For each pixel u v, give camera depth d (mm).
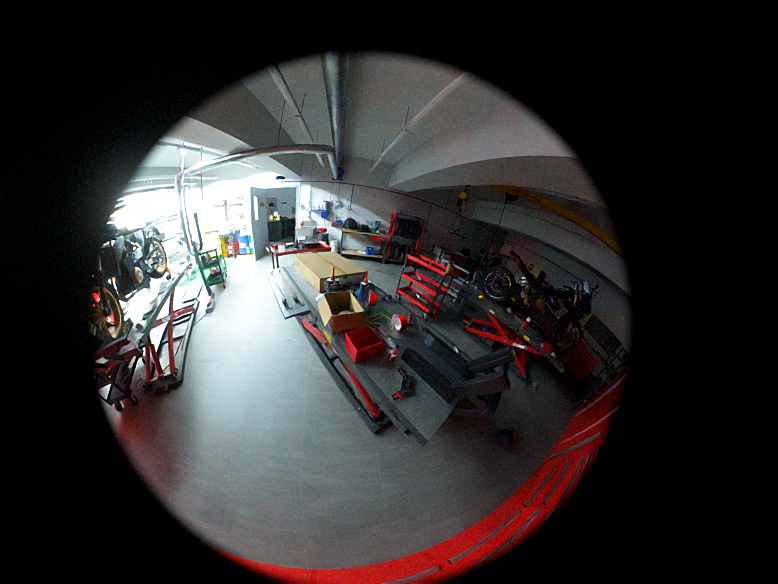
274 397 1228
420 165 1866
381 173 3309
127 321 438
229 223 3472
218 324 1738
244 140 780
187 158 1020
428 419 626
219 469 595
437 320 2634
